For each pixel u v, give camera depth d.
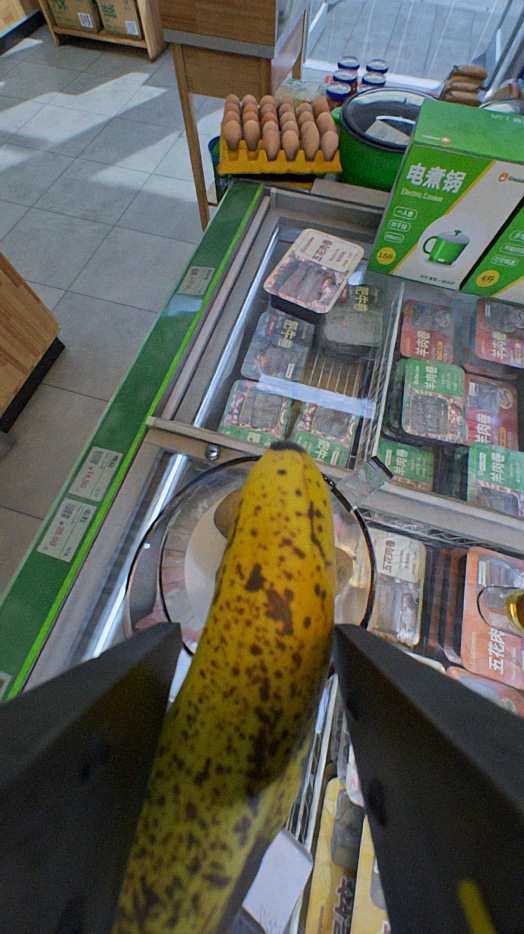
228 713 0.065
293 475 0.087
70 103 2.406
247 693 0.066
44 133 2.245
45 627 0.373
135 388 0.511
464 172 0.467
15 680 0.356
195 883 0.057
